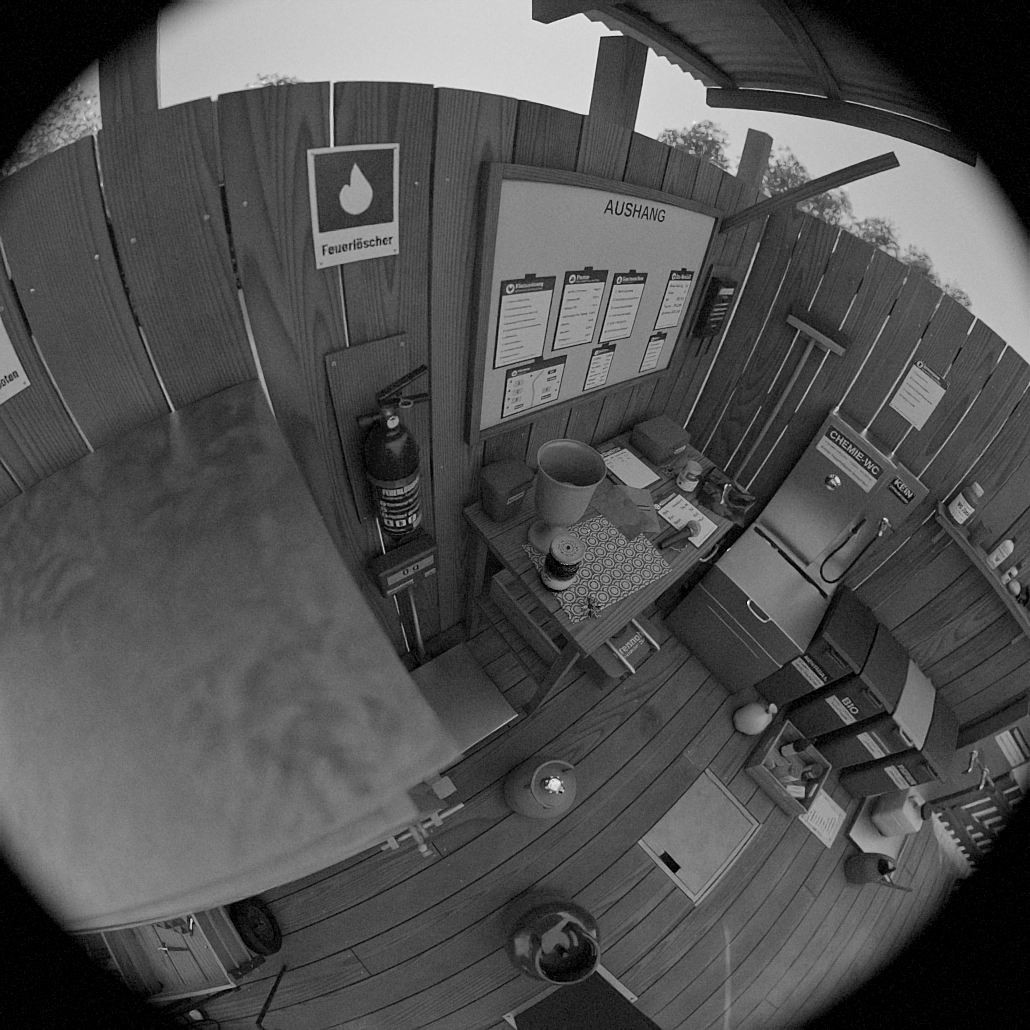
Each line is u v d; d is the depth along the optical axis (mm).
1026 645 629
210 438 484
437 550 1148
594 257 851
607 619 1004
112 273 333
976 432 770
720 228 1029
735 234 1125
